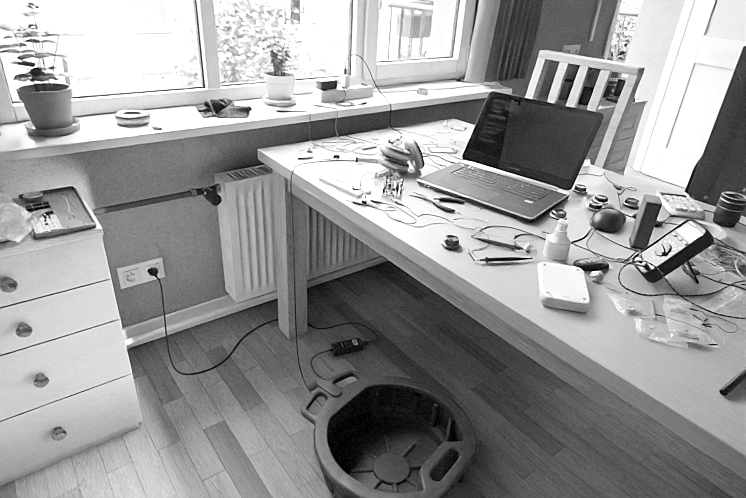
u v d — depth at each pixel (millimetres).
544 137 1548
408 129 2045
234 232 1865
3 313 1199
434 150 1816
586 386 950
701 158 1909
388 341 2059
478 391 1840
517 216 1340
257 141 1918
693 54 3538
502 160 1605
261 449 1572
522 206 1382
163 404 1709
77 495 1408
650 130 3930
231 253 1897
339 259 2247
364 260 2338
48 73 1434
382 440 1626
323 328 2101
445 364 1957
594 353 882
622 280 1102
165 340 1991
